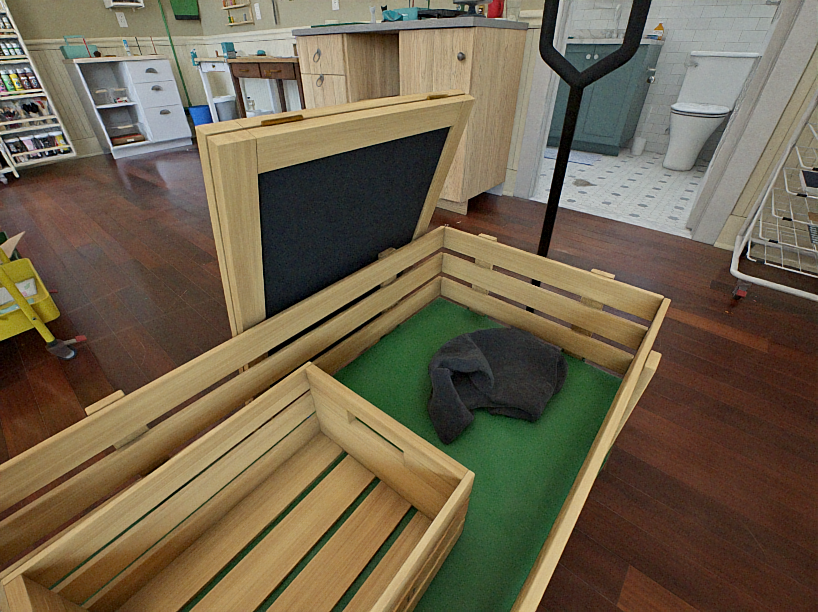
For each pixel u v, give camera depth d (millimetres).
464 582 436
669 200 2234
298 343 607
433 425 623
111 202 2307
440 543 381
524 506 510
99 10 3073
